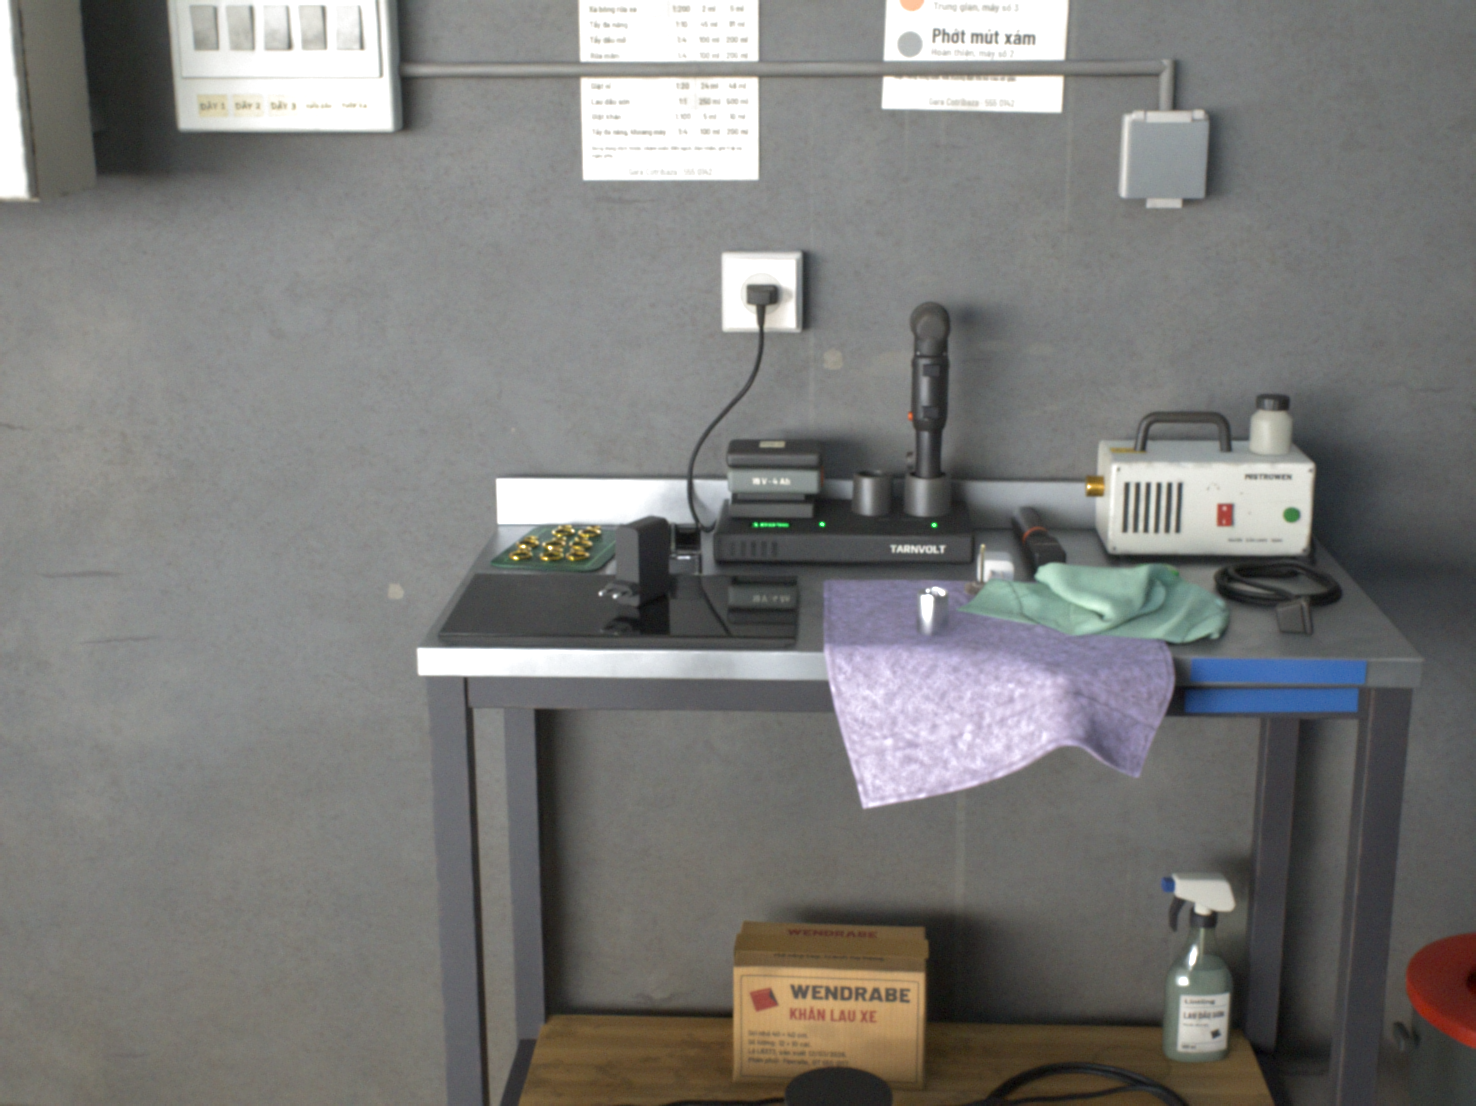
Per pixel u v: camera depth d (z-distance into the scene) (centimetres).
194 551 251.2
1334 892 255.9
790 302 234.9
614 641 197.6
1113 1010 262.0
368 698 255.4
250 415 246.1
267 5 226.8
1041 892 258.0
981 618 204.9
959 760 190.7
